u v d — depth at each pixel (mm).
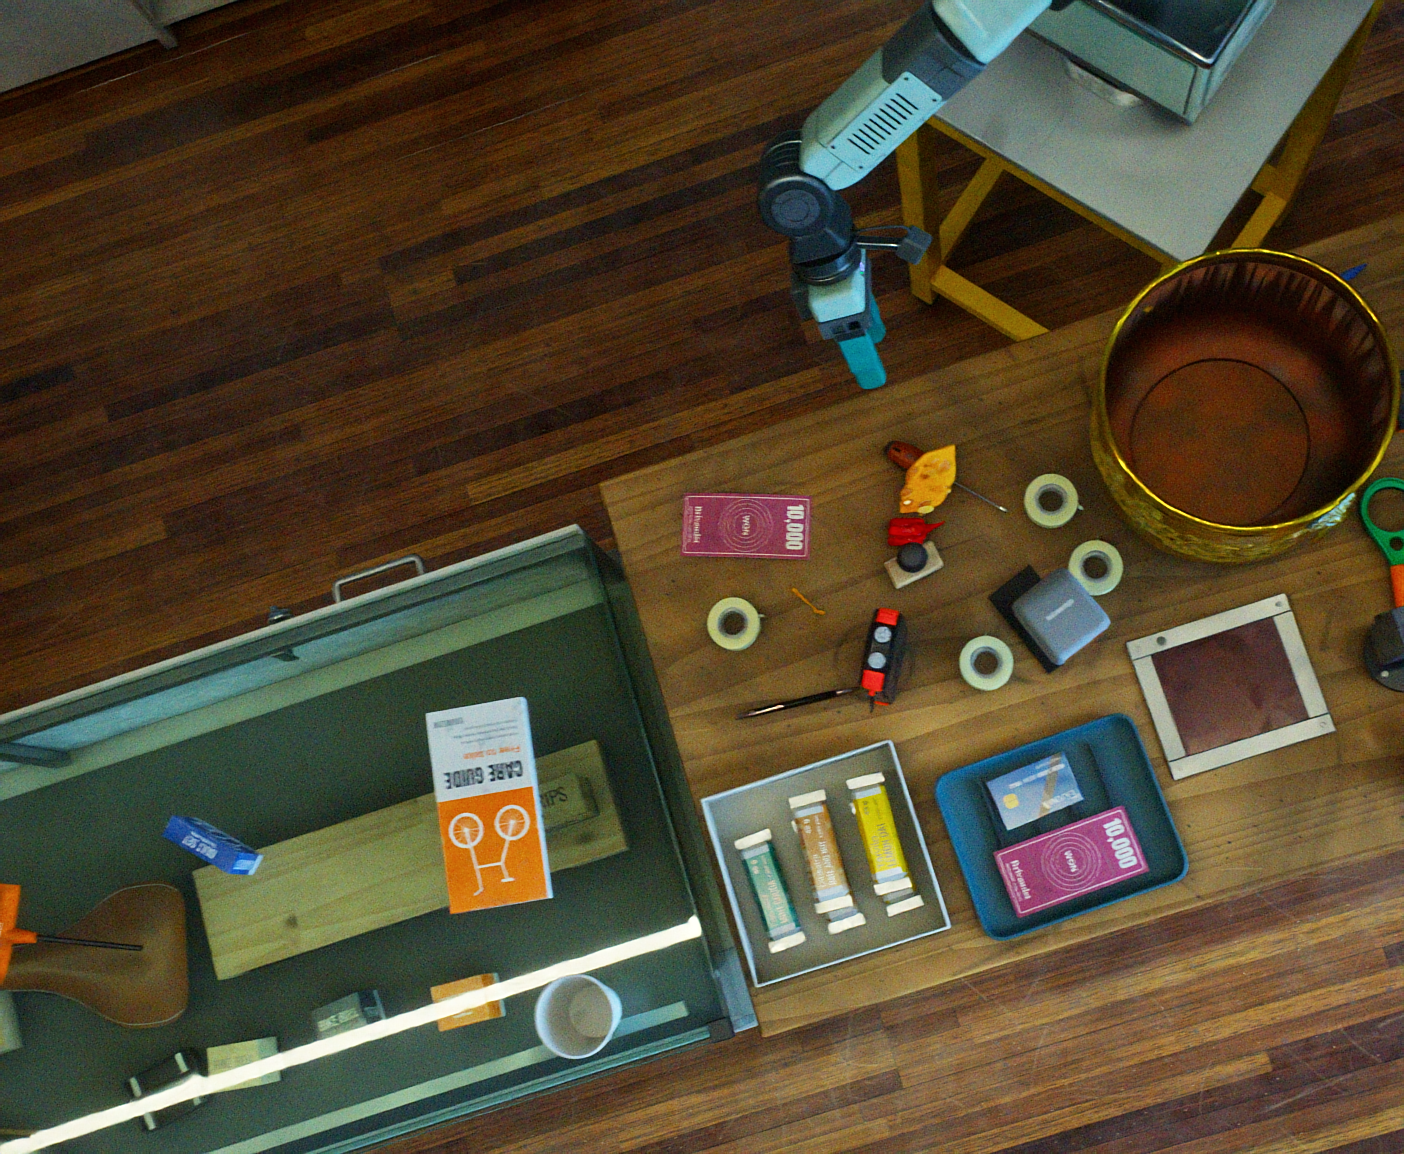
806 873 2120
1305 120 2719
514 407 3253
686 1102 3036
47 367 3380
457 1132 3078
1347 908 2949
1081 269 3158
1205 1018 2951
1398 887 2944
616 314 3254
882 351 3182
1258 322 2104
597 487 3212
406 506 3252
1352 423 2071
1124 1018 2967
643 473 2220
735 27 3305
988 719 2123
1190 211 2302
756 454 2205
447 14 3381
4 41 3247
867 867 2112
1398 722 2065
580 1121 3054
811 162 1804
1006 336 3157
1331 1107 2909
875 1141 2989
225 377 3332
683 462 2215
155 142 3419
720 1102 3029
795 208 1834
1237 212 3137
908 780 2124
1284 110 2306
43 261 3412
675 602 2191
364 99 3378
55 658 3294
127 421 3344
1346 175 3123
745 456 2207
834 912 2093
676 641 2184
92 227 3410
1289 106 2306
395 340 3301
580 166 3304
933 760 2124
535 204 3305
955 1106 2981
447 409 3269
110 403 3353
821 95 3265
